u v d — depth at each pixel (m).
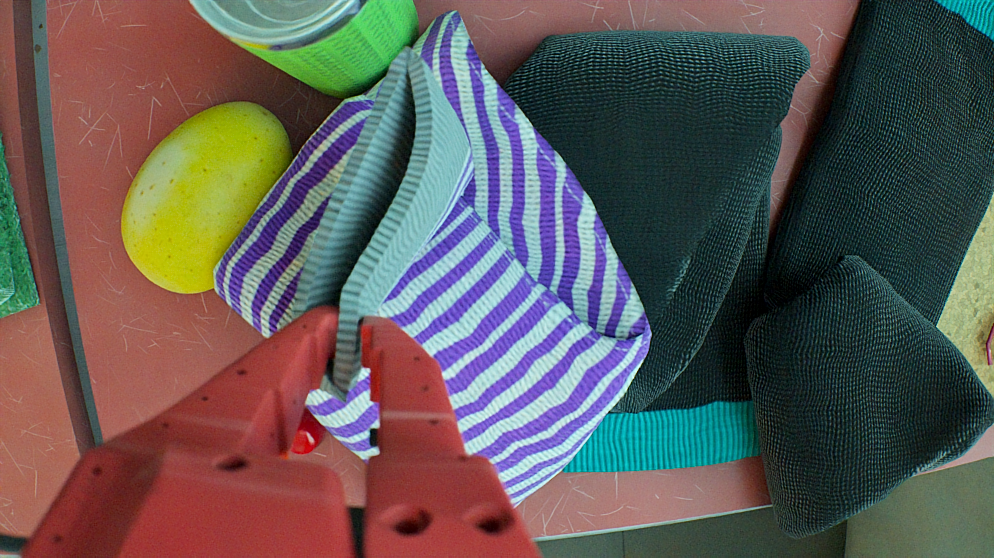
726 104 0.228
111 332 0.275
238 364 0.121
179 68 0.261
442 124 0.167
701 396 0.276
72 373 0.287
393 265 0.170
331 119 0.222
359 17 0.165
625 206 0.236
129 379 0.278
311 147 0.223
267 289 0.216
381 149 0.163
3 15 0.254
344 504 0.079
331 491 0.080
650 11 0.262
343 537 0.073
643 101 0.231
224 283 0.218
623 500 0.291
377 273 0.158
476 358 0.216
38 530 0.073
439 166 0.166
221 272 0.220
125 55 0.259
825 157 0.262
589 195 0.237
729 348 0.274
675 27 0.264
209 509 0.073
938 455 0.234
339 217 0.155
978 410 0.227
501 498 0.083
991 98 0.257
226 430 0.103
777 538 1.268
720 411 0.277
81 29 0.256
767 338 0.249
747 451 0.281
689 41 0.236
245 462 0.083
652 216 0.236
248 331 0.276
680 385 0.275
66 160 0.264
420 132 0.157
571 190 0.223
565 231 0.225
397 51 0.225
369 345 0.144
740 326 0.272
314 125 0.266
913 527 1.021
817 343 0.239
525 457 0.231
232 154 0.227
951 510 0.911
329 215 0.155
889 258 0.265
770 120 0.227
